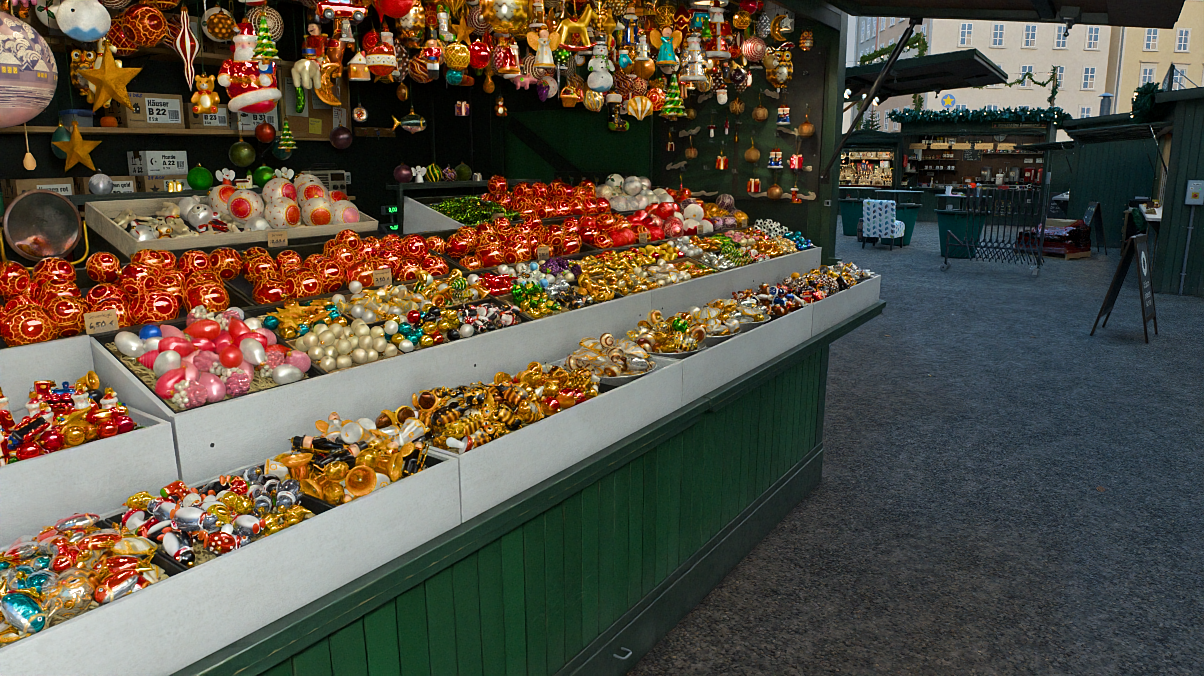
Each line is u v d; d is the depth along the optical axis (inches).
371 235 77.20
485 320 64.42
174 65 129.80
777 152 131.35
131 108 44.16
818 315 98.91
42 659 28.05
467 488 47.17
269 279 58.54
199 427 42.80
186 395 43.09
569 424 55.39
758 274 106.64
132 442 39.61
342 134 78.65
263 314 56.67
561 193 104.67
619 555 83.89
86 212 62.74
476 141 172.96
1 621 29.23
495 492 49.45
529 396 53.34
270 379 48.92
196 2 126.68
